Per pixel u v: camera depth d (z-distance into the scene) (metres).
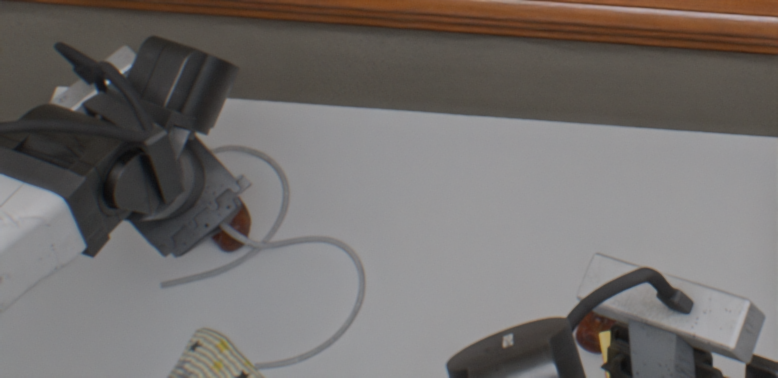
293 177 0.988
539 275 0.942
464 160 0.998
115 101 0.700
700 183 0.988
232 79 0.762
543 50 1.097
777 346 0.912
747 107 1.173
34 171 0.621
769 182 0.989
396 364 0.902
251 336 0.914
